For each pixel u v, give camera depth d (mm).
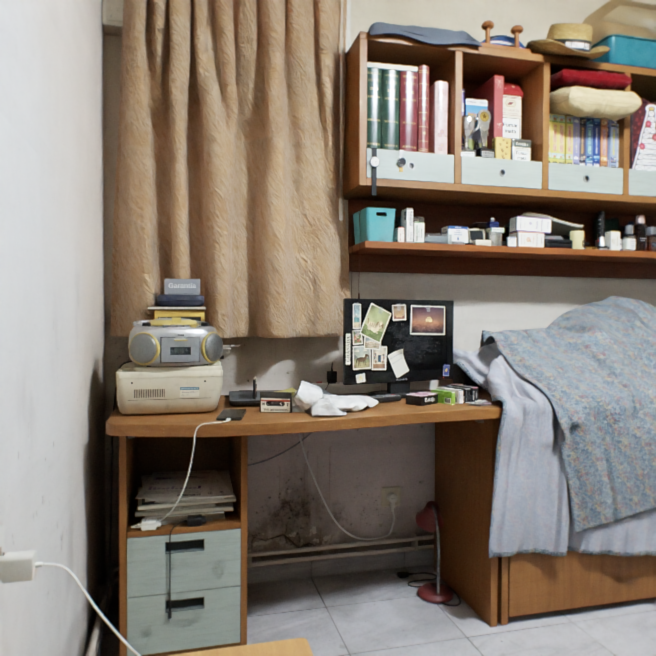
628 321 2384
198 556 1721
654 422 2055
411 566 2443
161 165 2092
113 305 2097
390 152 2113
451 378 2297
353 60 2152
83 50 1658
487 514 1984
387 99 2142
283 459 2310
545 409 1974
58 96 1316
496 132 2292
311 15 2163
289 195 2181
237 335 2158
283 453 2309
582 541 2018
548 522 1977
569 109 2214
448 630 1946
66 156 1410
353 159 2152
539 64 2282
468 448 2114
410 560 2441
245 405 1905
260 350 2279
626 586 2092
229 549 1743
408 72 2158
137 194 1997
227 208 2058
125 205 2023
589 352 2208
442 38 2127
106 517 2150
